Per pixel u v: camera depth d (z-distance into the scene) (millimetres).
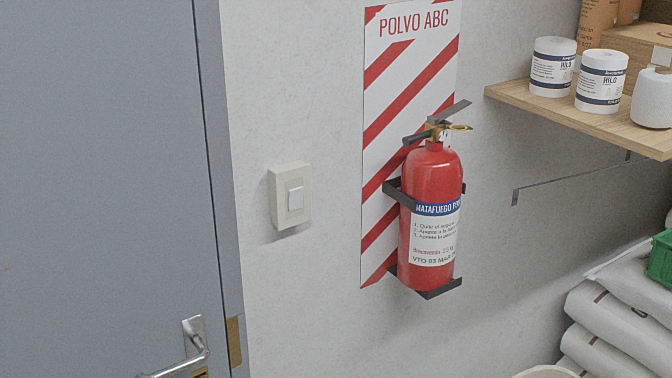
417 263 1352
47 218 939
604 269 1815
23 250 936
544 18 1452
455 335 1741
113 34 892
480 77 1407
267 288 1293
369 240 1403
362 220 1367
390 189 1337
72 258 985
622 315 1776
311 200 1221
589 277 1808
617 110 1276
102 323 1058
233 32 1040
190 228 1085
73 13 852
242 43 1056
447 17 1283
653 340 1702
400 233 1367
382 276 1473
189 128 1013
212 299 1169
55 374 1045
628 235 2095
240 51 1060
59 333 1021
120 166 972
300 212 1216
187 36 953
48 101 877
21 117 865
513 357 1971
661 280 1668
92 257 1003
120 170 975
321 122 1210
